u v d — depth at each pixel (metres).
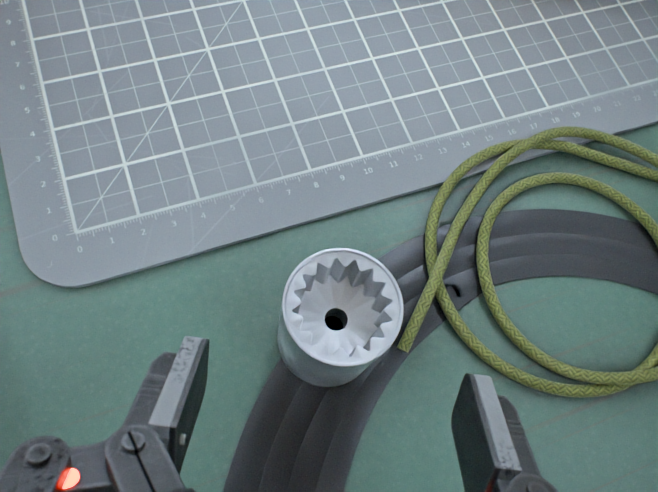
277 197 0.246
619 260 0.258
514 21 0.301
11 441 0.202
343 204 0.249
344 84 0.273
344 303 0.204
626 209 0.267
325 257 0.191
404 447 0.217
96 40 0.265
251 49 0.274
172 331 0.223
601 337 0.244
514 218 0.259
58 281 0.222
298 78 0.271
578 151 0.271
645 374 0.229
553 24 0.304
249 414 0.215
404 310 0.236
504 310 0.243
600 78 0.294
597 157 0.272
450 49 0.289
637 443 0.229
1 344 0.213
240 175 0.248
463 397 0.170
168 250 0.232
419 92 0.276
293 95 0.267
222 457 0.208
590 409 0.232
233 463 0.207
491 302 0.238
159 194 0.240
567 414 0.230
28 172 0.237
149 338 0.221
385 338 0.183
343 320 0.210
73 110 0.250
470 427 0.160
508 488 0.131
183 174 0.245
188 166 0.247
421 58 0.284
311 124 0.262
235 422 0.213
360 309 0.204
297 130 0.260
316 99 0.268
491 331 0.239
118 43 0.266
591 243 0.259
